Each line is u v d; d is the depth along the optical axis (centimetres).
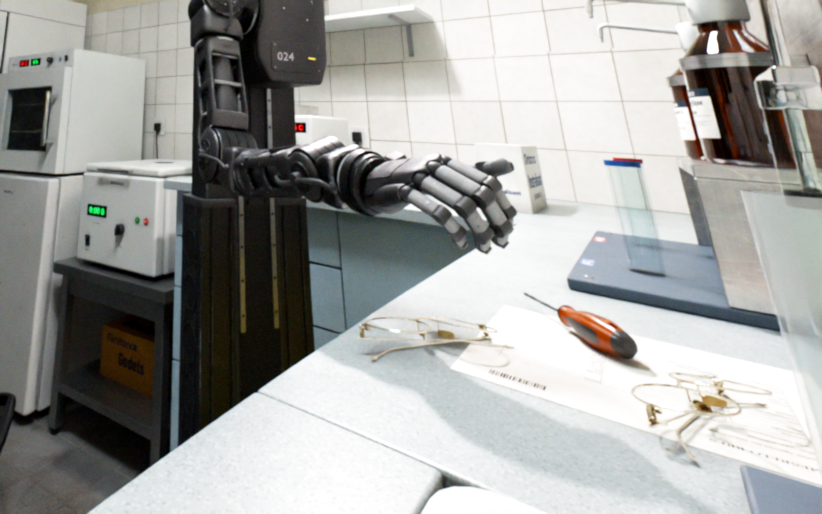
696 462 32.4
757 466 32.5
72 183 231.4
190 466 28.9
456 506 26.7
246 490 27.3
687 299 60.7
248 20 103.6
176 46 281.7
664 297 61.6
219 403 100.0
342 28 217.3
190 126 264.2
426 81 196.9
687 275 71.9
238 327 104.3
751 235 58.7
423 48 200.5
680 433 35.3
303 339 109.3
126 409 183.5
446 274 69.4
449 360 43.4
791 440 35.5
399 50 205.9
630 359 46.4
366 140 205.4
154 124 275.8
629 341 45.3
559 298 62.4
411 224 133.4
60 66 249.0
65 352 205.5
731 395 41.2
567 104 170.6
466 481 29.1
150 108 284.6
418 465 30.0
